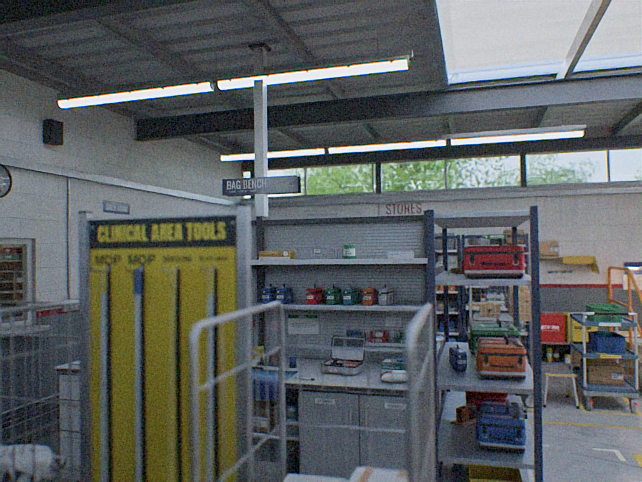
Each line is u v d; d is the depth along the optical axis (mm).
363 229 3816
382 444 3040
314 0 3633
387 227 3766
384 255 3769
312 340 3908
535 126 7146
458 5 3786
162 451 2015
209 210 7982
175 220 2018
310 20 4005
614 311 5401
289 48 4126
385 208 8365
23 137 4672
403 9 3814
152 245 2045
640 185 7346
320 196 8658
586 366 5707
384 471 1847
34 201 4781
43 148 4893
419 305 3614
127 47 4468
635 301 7335
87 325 2115
